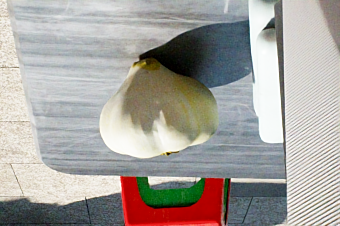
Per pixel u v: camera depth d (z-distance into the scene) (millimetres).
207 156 385
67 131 355
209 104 283
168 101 275
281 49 71
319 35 65
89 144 369
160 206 1798
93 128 353
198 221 1762
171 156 384
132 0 260
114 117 281
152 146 278
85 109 335
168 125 273
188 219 1766
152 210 1785
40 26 274
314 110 59
